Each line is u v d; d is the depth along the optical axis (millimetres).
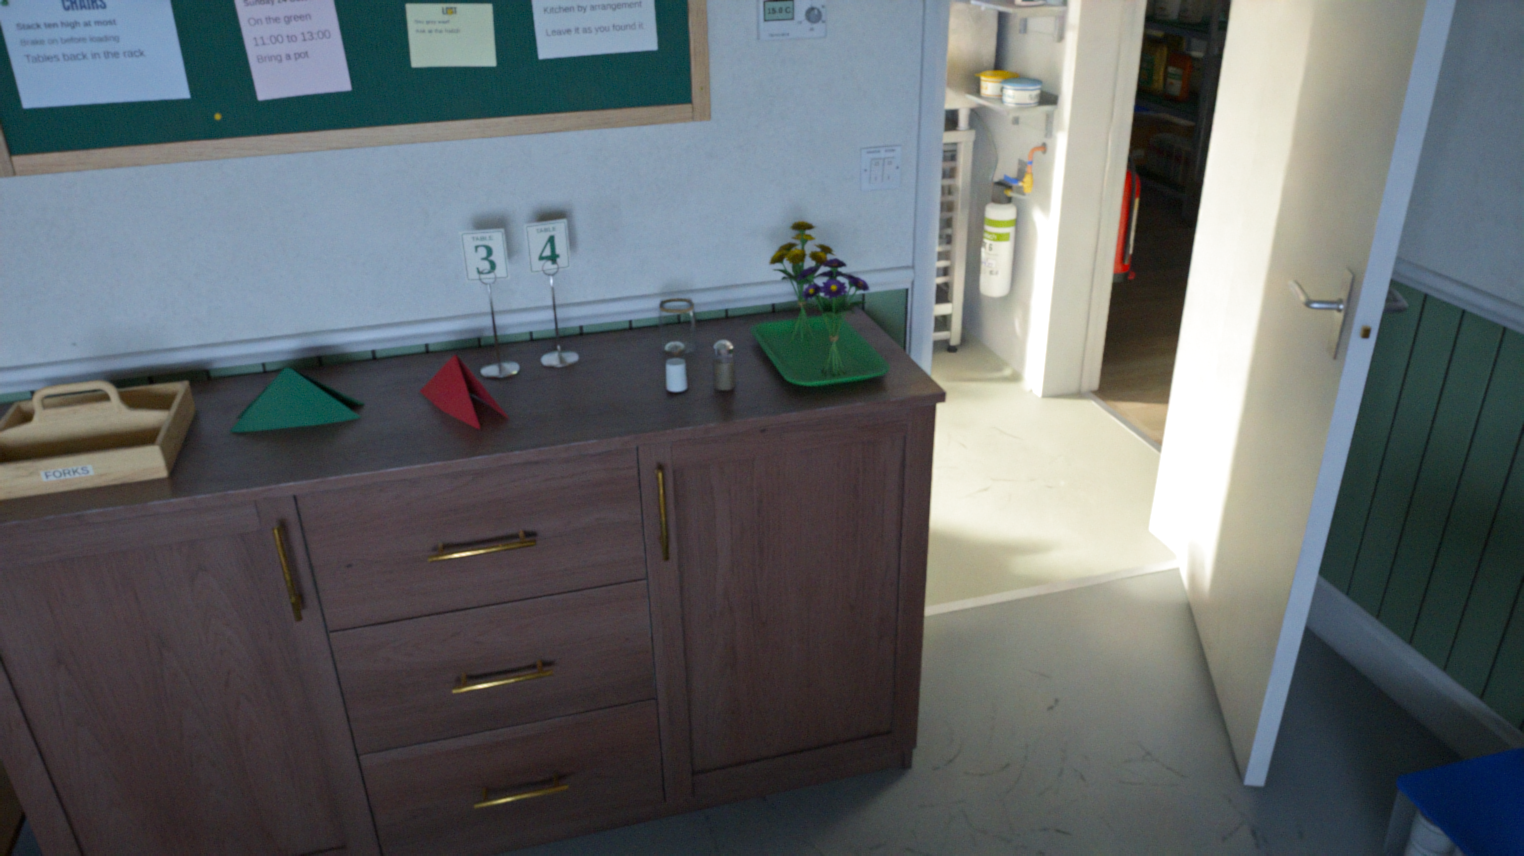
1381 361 2403
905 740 2258
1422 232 2257
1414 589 2399
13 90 1739
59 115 1772
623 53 1971
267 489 1650
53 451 1730
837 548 2010
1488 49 2050
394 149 1949
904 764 2317
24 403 1802
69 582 1649
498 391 1937
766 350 2023
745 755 2168
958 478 3429
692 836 2171
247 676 1798
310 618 1775
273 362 2045
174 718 1795
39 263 1870
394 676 1865
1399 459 2392
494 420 1834
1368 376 2446
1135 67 3482
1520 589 2140
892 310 2351
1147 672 2587
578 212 2086
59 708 1732
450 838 2048
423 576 1798
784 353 2056
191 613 1724
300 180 1928
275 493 1657
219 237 1932
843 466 1937
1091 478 3414
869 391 1909
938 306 4212
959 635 2728
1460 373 2208
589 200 2082
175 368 1993
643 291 2189
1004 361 4176
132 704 1764
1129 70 3481
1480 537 2214
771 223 2200
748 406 1864
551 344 2127
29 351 1926
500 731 1973
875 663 2155
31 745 1738
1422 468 2334
